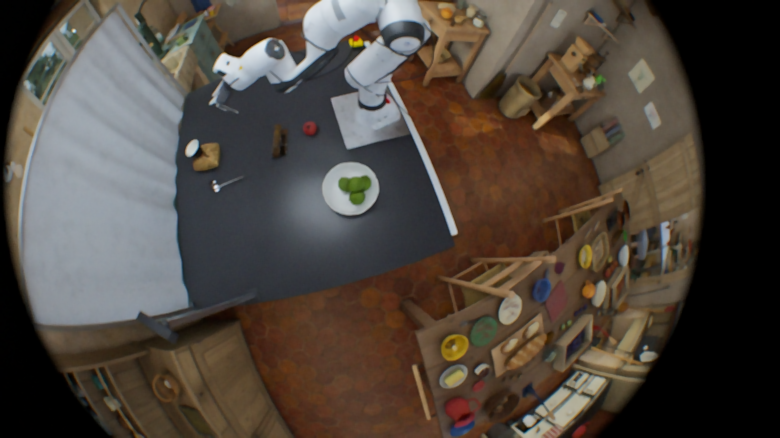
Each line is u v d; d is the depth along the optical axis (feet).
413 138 3.368
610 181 5.013
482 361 2.363
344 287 5.083
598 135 5.326
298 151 3.295
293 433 3.420
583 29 2.983
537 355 2.239
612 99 4.082
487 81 5.903
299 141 3.347
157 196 2.630
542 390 3.329
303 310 4.882
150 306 1.689
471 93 6.803
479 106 6.779
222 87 1.807
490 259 4.252
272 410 3.413
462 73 6.522
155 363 1.765
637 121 2.923
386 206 3.043
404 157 3.267
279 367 4.320
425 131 6.396
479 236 5.435
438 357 2.457
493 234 5.438
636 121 2.985
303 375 4.270
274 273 2.751
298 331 4.697
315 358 4.460
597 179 5.988
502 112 6.634
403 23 1.201
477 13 4.196
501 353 2.313
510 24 3.774
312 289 2.697
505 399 1.855
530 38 3.722
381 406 3.932
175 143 3.311
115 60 1.489
